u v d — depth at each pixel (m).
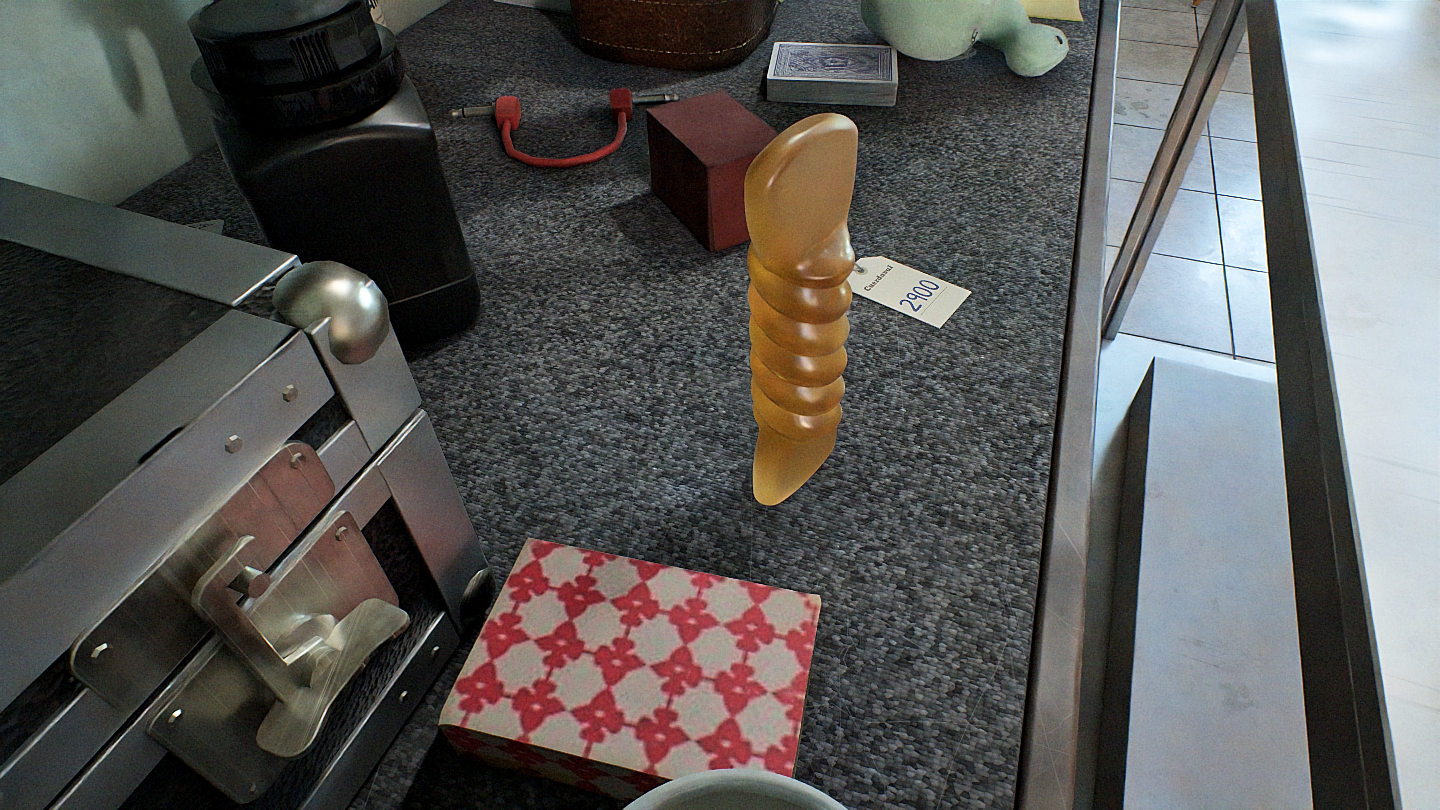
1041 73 0.574
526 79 0.598
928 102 0.561
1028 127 0.533
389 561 0.228
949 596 0.287
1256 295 1.674
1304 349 0.417
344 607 0.211
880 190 0.480
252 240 0.454
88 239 0.203
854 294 0.410
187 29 0.504
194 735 0.175
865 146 0.518
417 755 0.251
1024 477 0.325
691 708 0.233
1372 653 0.277
